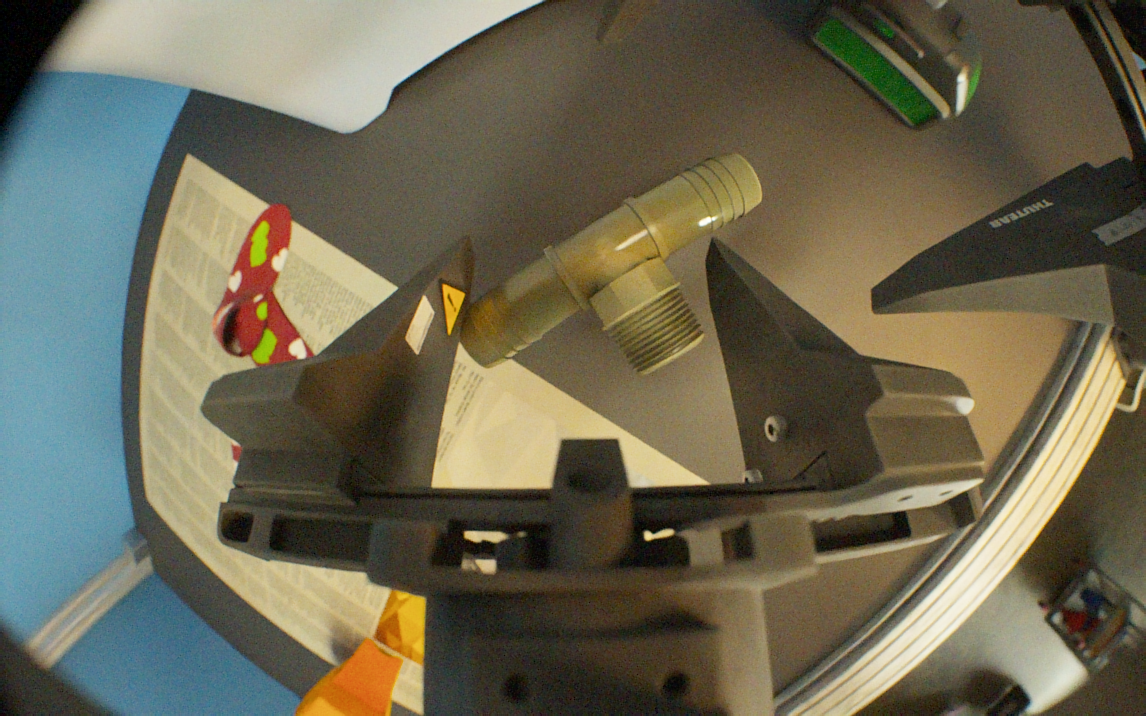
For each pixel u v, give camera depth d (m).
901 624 0.272
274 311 0.208
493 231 0.202
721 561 0.276
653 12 0.155
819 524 0.074
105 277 0.148
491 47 0.161
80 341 0.140
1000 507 0.240
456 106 0.174
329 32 0.086
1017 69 0.137
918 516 0.072
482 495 0.069
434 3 0.106
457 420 0.239
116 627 0.203
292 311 0.211
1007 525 0.241
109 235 0.132
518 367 0.228
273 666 0.357
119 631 0.204
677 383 0.233
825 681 0.302
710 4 0.151
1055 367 0.225
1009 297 0.056
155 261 0.183
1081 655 1.037
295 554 0.058
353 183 0.186
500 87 0.172
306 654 0.336
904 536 0.072
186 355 0.216
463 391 0.233
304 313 0.212
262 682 0.353
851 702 0.310
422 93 0.169
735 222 0.202
